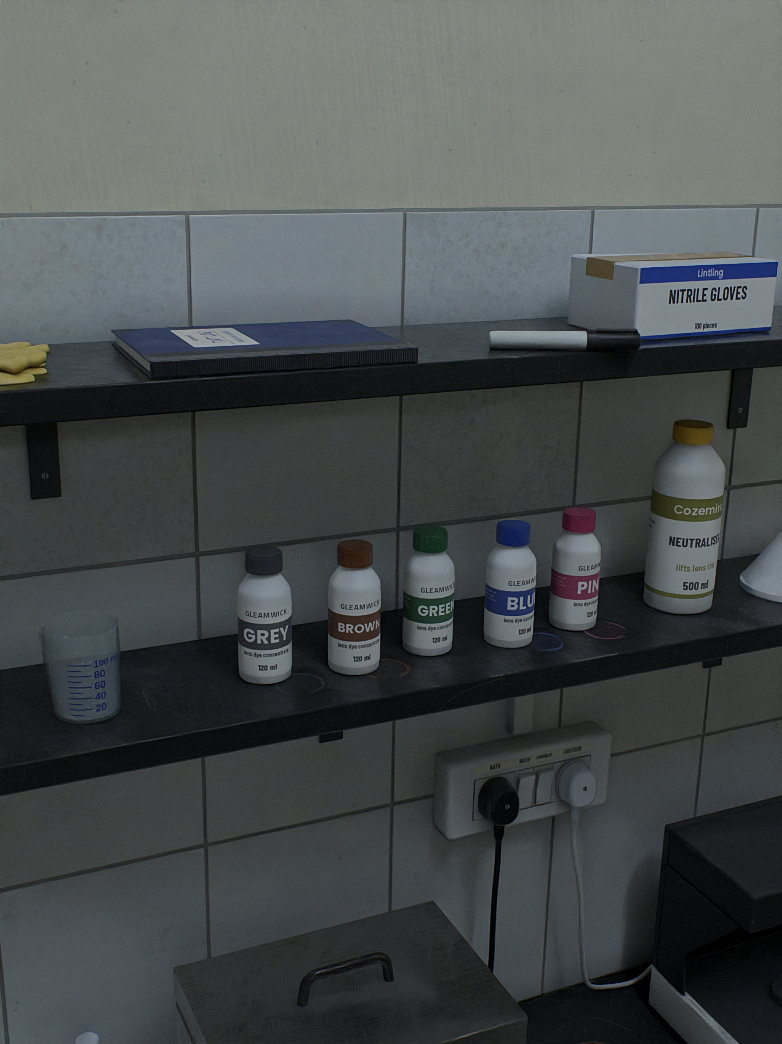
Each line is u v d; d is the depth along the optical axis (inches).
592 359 41.01
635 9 46.18
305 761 49.09
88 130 39.42
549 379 40.54
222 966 45.36
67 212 39.75
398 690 41.84
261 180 42.17
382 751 50.49
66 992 47.57
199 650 44.66
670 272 42.86
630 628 47.36
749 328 45.22
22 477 41.35
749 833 53.97
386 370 38.01
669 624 47.81
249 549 41.67
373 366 37.85
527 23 44.56
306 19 41.28
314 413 45.06
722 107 48.95
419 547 43.69
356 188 43.65
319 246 43.36
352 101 42.71
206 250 41.75
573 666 44.35
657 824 58.20
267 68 41.20
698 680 56.68
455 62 43.85
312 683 42.23
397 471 47.26
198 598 45.32
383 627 47.00
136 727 38.96
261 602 41.12
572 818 52.88
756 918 49.90
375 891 52.40
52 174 39.34
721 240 50.37
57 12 38.09
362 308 44.68
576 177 47.14
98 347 39.98
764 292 45.08
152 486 43.31
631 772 56.58
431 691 42.09
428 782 51.91
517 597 44.71
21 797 44.55
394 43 42.75
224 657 44.12
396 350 38.06
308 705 40.64
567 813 55.66
